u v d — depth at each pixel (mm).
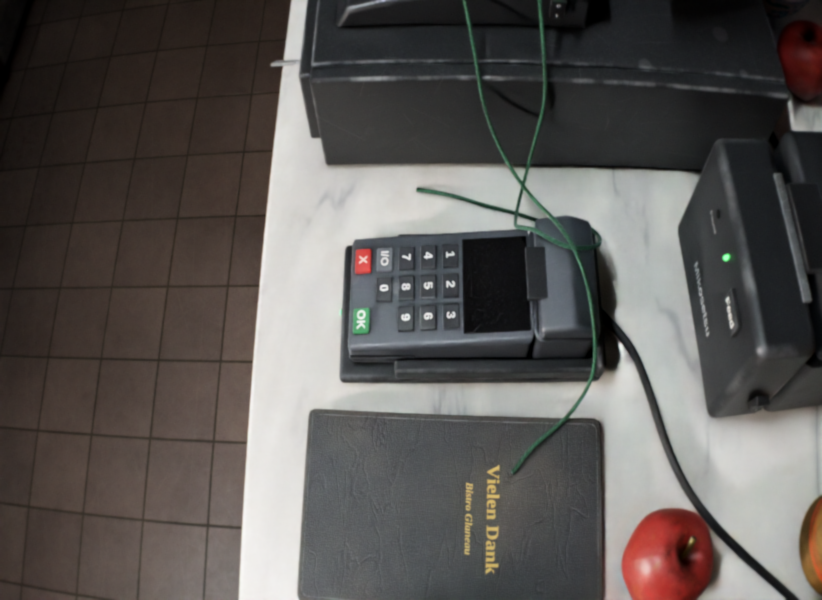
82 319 1614
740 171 505
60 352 1586
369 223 638
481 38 574
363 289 570
